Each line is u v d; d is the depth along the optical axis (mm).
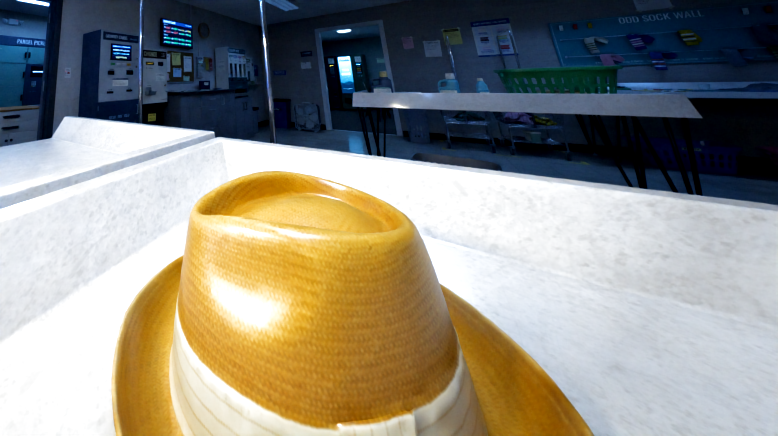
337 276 148
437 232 340
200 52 4855
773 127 2787
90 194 331
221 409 144
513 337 212
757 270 229
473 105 2169
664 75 3215
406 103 2445
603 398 171
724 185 2402
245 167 524
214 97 4156
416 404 134
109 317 240
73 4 3146
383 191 391
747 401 167
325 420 128
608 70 1920
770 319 216
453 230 333
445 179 363
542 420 154
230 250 176
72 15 3116
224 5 4940
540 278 272
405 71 4818
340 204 215
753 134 2845
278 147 513
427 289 158
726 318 223
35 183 354
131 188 373
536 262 289
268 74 946
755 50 2889
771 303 219
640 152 1976
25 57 4552
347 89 8781
